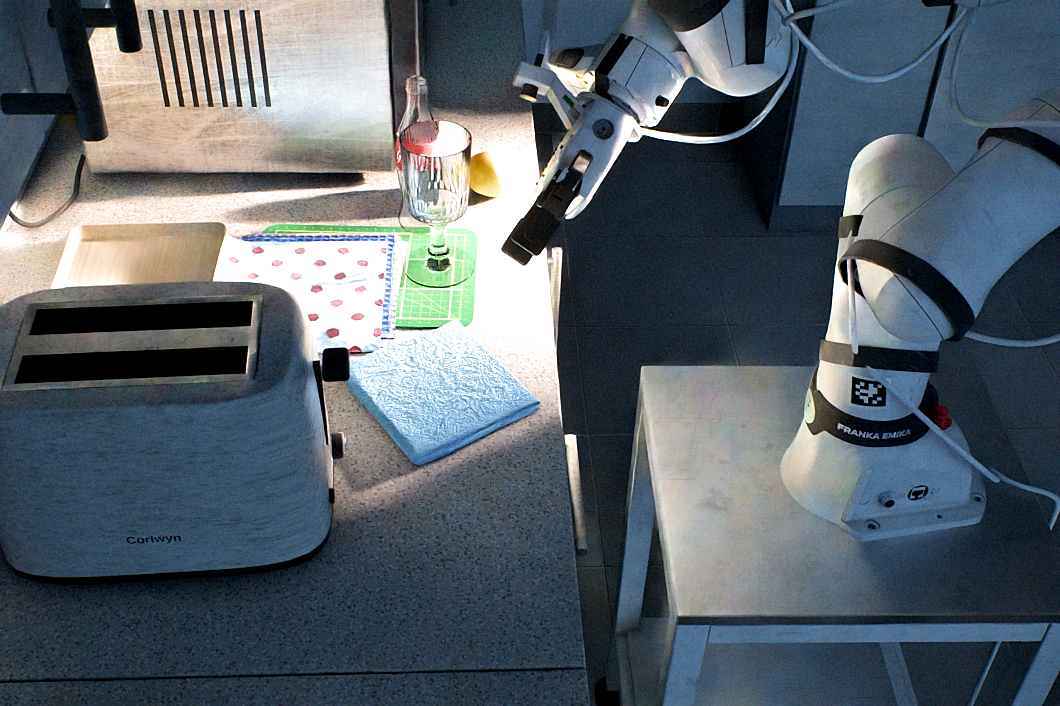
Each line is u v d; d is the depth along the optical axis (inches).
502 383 47.66
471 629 39.59
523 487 44.27
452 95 65.10
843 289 49.81
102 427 36.12
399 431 45.57
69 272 52.64
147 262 53.31
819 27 104.05
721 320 108.37
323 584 40.77
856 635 51.13
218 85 55.03
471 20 71.66
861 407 50.38
